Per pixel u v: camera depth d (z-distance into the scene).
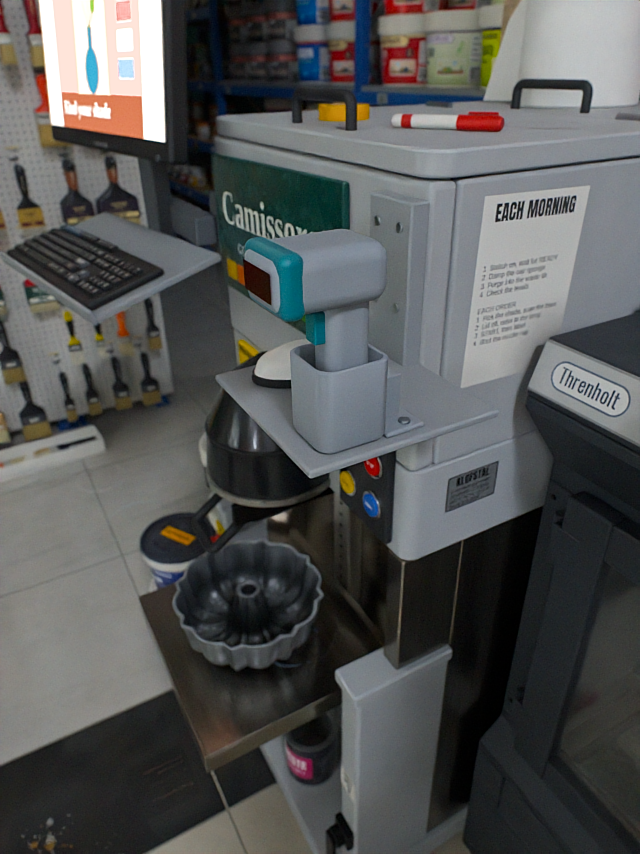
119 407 2.784
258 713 1.001
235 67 4.029
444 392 0.606
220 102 4.268
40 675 1.727
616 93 0.968
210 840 1.352
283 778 1.350
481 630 0.997
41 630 1.865
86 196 2.451
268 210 0.876
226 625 1.138
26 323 2.547
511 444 0.814
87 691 1.680
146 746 1.541
